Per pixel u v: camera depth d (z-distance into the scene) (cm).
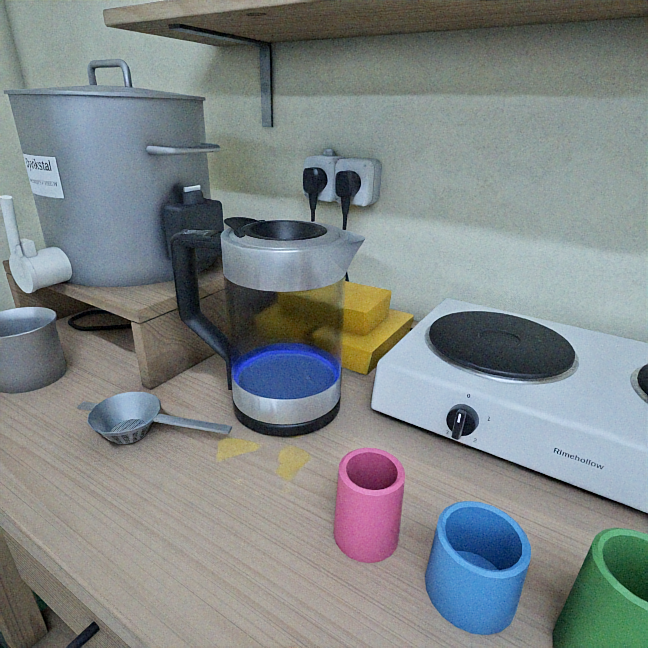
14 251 57.0
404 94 70.7
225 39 72.8
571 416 45.1
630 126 57.1
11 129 124.6
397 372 53.2
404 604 35.0
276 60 80.5
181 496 44.2
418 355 55.8
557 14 52.3
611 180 60.2
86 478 46.0
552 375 51.2
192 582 36.2
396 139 73.9
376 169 75.4
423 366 53.4
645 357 56.7
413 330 62.2
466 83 65.5
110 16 66.1
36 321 64.4
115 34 99.4
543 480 47.2
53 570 39.1
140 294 60.1
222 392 60.6
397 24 60.5
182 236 49.2
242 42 75.6
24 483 45.3
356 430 54.0
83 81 110.6
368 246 83.7
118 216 58.5
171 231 60.5
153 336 58.6
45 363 60.1
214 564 37.7
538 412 45.9
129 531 40.4
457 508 35.9
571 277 67.0
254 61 83.0
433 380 51.1
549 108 61.1
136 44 97.1
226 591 35.6
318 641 32.4
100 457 48.9
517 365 52.1
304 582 36.4
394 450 50.9
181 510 42.7
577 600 29.7
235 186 96.1
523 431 46.8
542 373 50.7
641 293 62.9
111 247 60.0
